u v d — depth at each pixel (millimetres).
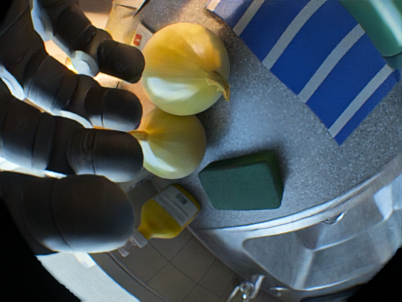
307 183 143
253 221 191
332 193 126
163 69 100
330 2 93
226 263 260
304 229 309
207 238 259
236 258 233
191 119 160
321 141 129
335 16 95
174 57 98
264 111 156
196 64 100
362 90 97
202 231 257
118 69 76
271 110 152
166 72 101
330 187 128
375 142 94
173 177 150
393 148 78
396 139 75
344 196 115
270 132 157
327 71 114
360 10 55
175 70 99
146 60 105
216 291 181
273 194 134
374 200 187
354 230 215
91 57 63
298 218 149
